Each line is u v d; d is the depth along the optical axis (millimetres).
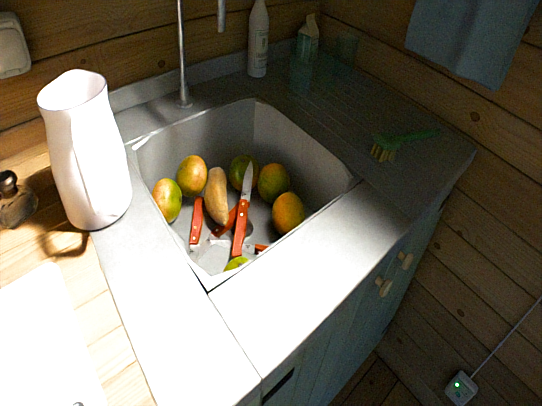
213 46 819
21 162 561
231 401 331
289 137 757
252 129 834
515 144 669
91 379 309
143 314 388
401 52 844
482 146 738
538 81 596
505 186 714
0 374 297
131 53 677
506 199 720
